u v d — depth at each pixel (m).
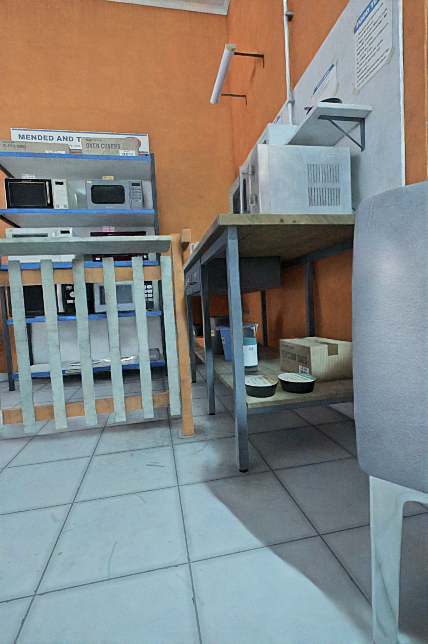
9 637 0.574
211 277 1.678
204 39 3.098
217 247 1.215
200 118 3.131
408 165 1.107
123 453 1.292
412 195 0.426
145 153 3.029
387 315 0.452
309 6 1.655
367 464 0.494
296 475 1.055
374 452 0.483
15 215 2.530
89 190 2.610
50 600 0.644
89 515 0.907
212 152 3.172
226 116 3.180
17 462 1.265
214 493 0.980
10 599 0.651
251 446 1.289
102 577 0.692
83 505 0.956
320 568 0.684
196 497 0.964
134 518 0.883
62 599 0.644
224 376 1.505
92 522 0.876
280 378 1.206
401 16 1.086
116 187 2.652
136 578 0.685
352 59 1.331
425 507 0.860
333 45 1.452
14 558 0.761
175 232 3.143
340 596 0.617
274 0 2.056
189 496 0.972
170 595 0.640
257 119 2.497
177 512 0.899
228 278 1.056
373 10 1.194
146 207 3.066
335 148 1.279
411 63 1.067
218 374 1.561
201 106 3.127
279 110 2.095
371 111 1.243
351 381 1.283
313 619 0.575
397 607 0.500
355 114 1.256
